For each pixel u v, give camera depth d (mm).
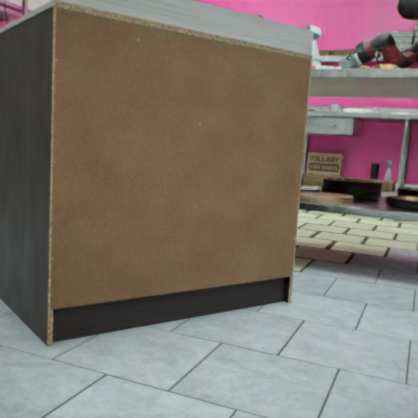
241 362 1330
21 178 1487
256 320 1661
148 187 1462
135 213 1450
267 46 1634
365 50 2562
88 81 1314
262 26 1611
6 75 1574
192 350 1389
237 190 1652
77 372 1218
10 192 1583
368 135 5053
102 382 1176
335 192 2652
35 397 1091
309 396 1168
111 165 1385
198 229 1586
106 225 1404
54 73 1261
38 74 1338
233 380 1225
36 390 1121
